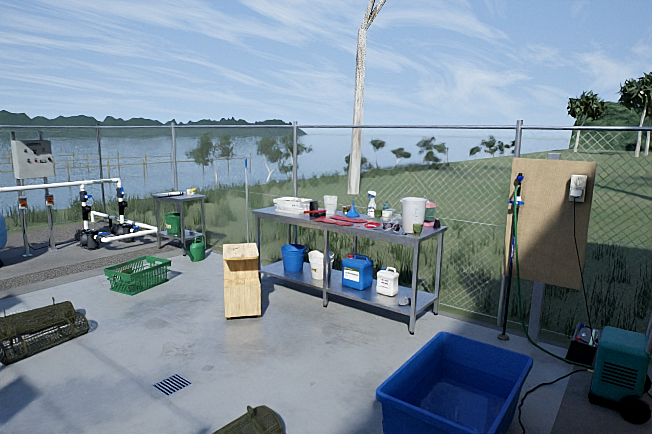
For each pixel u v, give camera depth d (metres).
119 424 2.509
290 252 4.671
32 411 2.597
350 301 4.452
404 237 3.588
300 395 2.835
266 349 3.438
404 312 3.734
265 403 2.744
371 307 4.304
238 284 3.941
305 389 2.904
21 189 5.525
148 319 3.946
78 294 4.513
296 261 4.715
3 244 5.280
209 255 6.037
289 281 5.028
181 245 5.458
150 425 2.509
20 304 4.216
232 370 3.123
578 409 2.696
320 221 4.120
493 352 2.663
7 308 4.112
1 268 5.292
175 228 6.244
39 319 3.640
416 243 3.563
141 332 3.687
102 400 2.732
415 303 3.668
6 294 4.465
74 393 2.796
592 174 3.124
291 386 2.936
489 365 2.681
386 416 2.200
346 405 2.736
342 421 2.580
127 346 3.439
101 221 8.194
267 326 3.849
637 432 2.472
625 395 2.596
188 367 3.150
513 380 2.595
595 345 3.172
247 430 2.265
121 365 3.155
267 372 3.105
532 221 3.430
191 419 2.573
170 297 4.484
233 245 4.270
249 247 4.205
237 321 3.941
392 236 3.657
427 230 3.814
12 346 3.309
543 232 3.392
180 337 3.612
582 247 3.236
